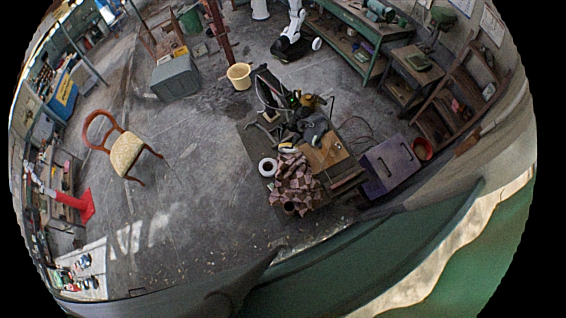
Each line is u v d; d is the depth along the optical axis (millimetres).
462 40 1063
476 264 161
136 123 2481
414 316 172
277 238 1722
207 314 175
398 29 1567
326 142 1255
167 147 2243
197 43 3079
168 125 2379
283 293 628
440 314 131
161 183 2057
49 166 1478
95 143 2466
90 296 1378
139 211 1937
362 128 2084
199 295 401
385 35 1535
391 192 1763
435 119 1879
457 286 174
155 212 1920
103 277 1564
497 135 362
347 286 421
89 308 234
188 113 2416
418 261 301
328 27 2611
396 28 1575
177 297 450
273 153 1266
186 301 348
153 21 4002
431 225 436
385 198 1611
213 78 2624
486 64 716
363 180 1133
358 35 2518
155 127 2396
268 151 1276
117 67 3296
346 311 284
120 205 1985
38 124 1829
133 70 3084
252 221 1809
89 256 1685
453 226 313
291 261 1396
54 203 2090
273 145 1264
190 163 2122
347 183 1120
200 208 1904
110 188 2097
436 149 1720
